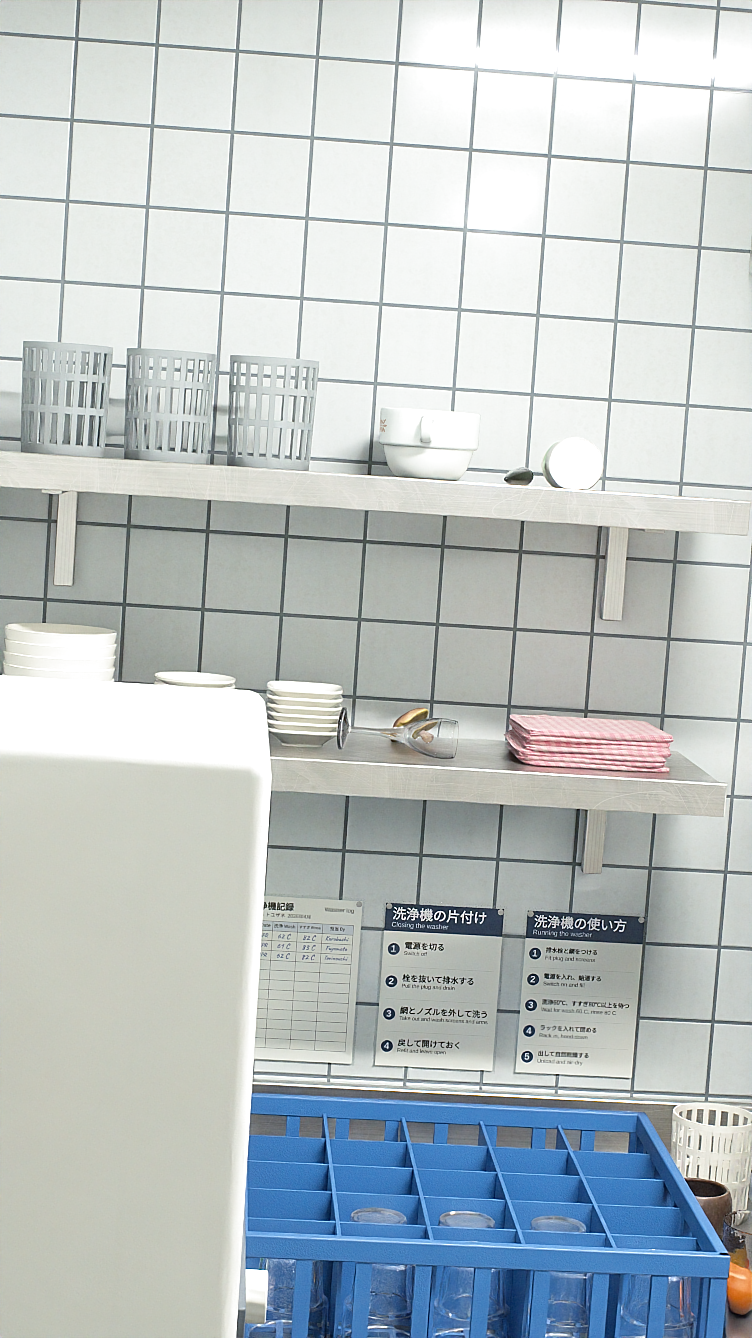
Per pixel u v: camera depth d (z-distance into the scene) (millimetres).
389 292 2834
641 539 2882
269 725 2750
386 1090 2914
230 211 2813
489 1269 2308
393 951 2915
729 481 2881
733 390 2869
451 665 2885
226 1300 1499
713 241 2849
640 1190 2614
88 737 1490
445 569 2873
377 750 2720
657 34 2820
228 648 2868
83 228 2806
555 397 2858
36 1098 1477
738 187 2844
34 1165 1481
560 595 2884
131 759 1460
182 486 2542
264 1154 2683
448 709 2891
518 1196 2606
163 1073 1480
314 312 2832
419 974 2920
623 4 2814
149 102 2795
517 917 2923
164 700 1719
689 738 2911
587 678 2896
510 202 2831
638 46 2820
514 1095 2925
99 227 2807
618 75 2822
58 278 2810
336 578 2866
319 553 2862
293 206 2817
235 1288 1504
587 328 2852
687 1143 2829
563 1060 2942
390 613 2874
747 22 2824
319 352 2837
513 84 2816
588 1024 2939
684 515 2576
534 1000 2932
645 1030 2947
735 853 2930
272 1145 2682
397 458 2719
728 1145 2905
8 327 2813
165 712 1648
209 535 2852
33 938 1466
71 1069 1476
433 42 2806
